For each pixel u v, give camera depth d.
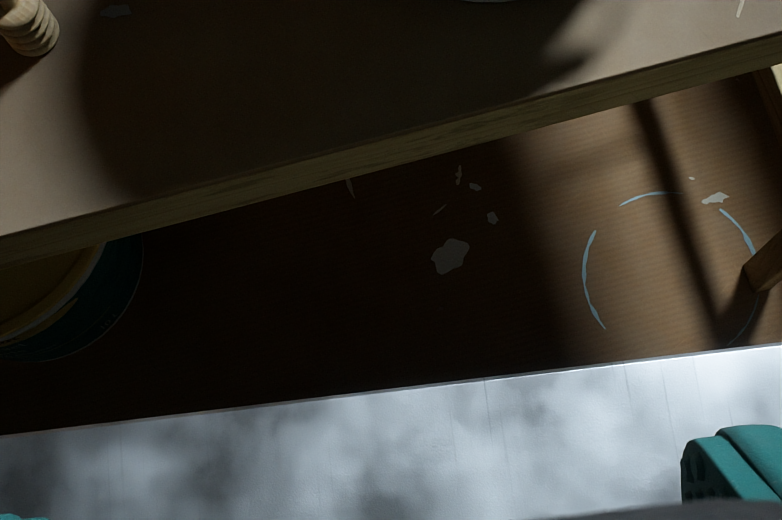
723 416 0.376
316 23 0.430
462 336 1.208
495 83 0.420
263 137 0.418
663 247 1.226
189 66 0.427
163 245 1.247
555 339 1.203
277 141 0.418
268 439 0.379
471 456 0.375
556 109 0.437
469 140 0.444
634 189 1.245
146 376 1.209
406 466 0.375
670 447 0.374
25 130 0.422
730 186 1.241
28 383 1.212
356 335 1.212
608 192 1.245
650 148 1.257
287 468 0.377
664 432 0.375
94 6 0.435
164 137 0.420
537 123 0.446
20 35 0.412
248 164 0.416
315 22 0.430
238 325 1.220
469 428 0.378
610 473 0.372
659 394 0.379
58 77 0.428
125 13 0.433
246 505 0.374
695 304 1.208
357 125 0.418
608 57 0.422
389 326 1.214
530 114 0.435
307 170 0.429
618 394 0.379
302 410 0.382
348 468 0.376
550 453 0.375
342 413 0.381
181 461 0.379
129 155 0.418
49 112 0.424
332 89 0.422
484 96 0.419
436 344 1.206
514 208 1.244
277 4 0.432
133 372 1.211
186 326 1.222
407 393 0.382
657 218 1.235
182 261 1.242
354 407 0.381
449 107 0.419
